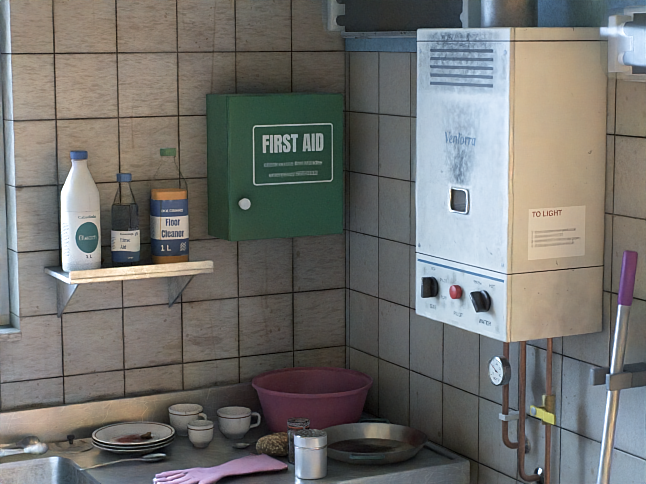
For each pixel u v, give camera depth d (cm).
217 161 349.1
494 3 280.2
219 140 347.2
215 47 352.7
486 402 322.0
